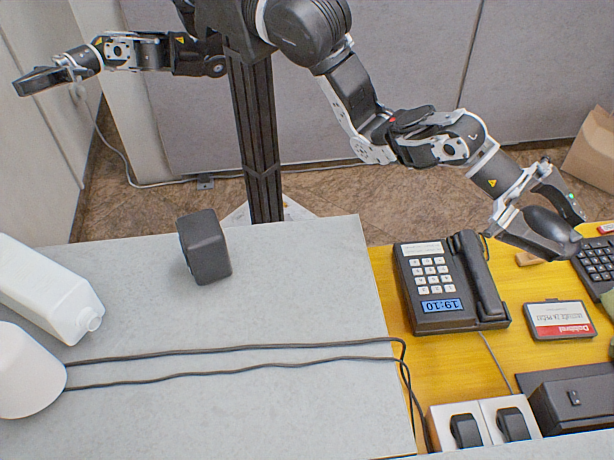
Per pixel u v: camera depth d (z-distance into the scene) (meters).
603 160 2.089
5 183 1.526
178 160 2.107
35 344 0.640
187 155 2.093
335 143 2.145
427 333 0.902
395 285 0.986
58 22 2.078
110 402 0.692
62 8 2.138
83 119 2.246
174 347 0.743
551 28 1.860
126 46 1.001
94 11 1.645
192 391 0.700
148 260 0.844
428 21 1.777
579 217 0.690
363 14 1.728
